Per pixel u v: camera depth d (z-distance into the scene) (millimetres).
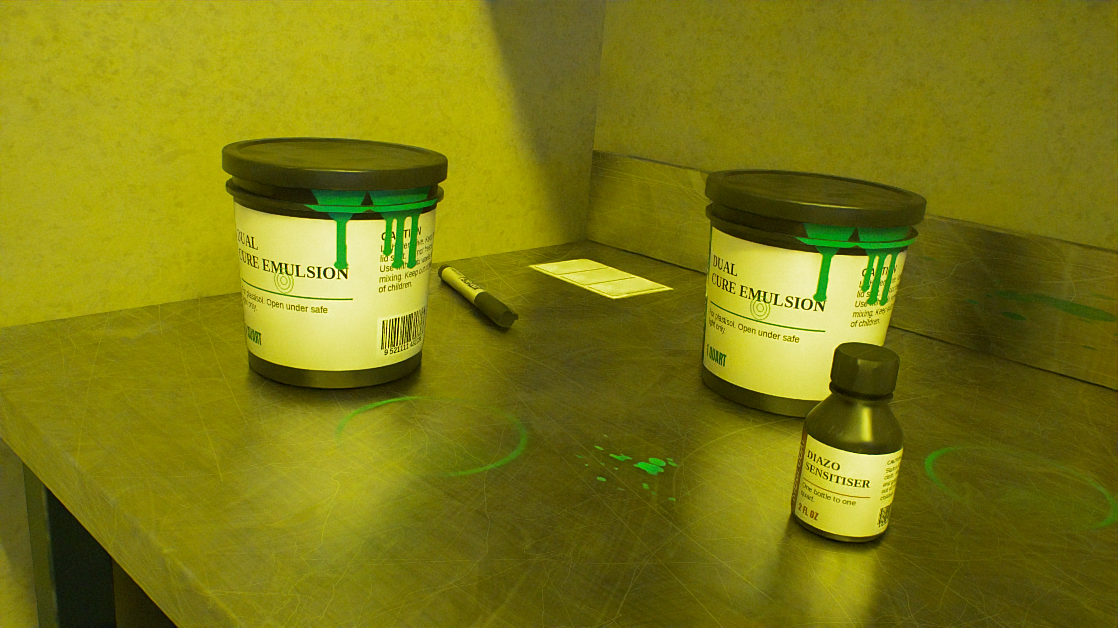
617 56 914
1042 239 648
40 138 594
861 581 382
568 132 924
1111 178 633
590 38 912
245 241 518
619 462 470
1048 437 544
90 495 415
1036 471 497
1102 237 643
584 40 907
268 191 495
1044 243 647
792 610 359
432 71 791
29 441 469
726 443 501
